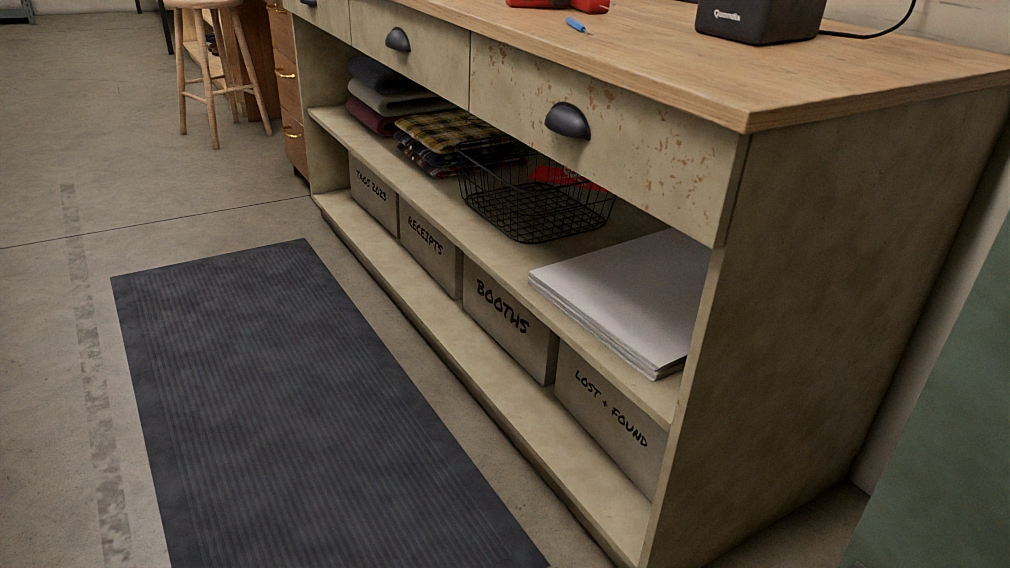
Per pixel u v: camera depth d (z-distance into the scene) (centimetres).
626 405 125.3
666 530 107.7
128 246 219.3
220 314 187.1
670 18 116.7
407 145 181.5
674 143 79.5
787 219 83.6
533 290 129.1
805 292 95.2
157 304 189.8
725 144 73.1
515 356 160.2
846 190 88.1
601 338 115.8
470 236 147.7
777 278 89.1
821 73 84.4
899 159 91.8
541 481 141.1
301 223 240.2
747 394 100.5
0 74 386.4
